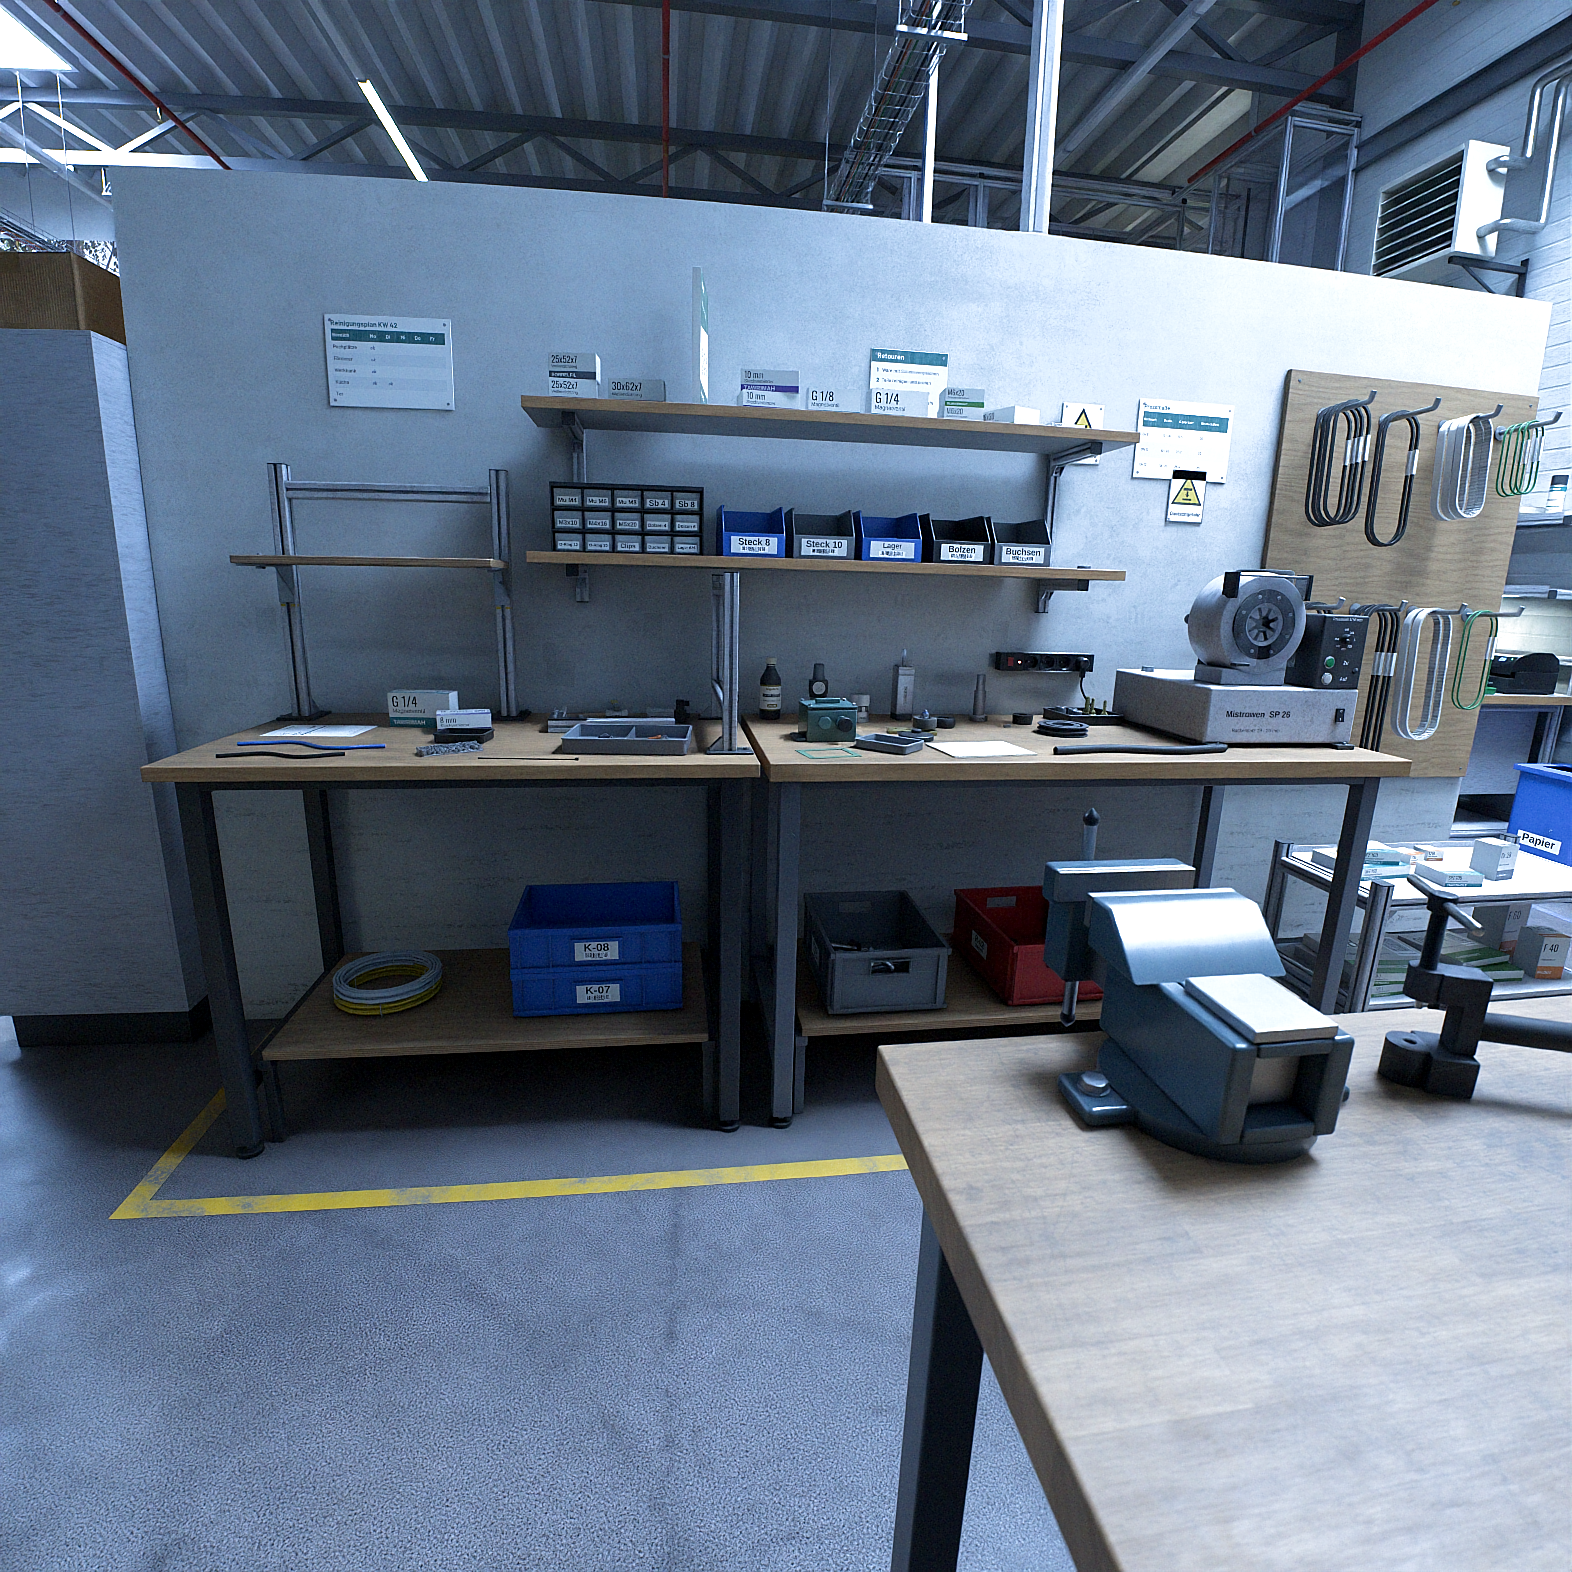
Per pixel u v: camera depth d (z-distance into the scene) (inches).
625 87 243.65
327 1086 80.11
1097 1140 21.15
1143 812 101.87
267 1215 63.22
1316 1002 82.80
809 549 78.14
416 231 76.26
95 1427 45.94
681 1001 78.50
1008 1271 16.92
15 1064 80.97
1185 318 88.46
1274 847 95.46
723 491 85.91
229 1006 66.17
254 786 62.55
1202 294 88.10
